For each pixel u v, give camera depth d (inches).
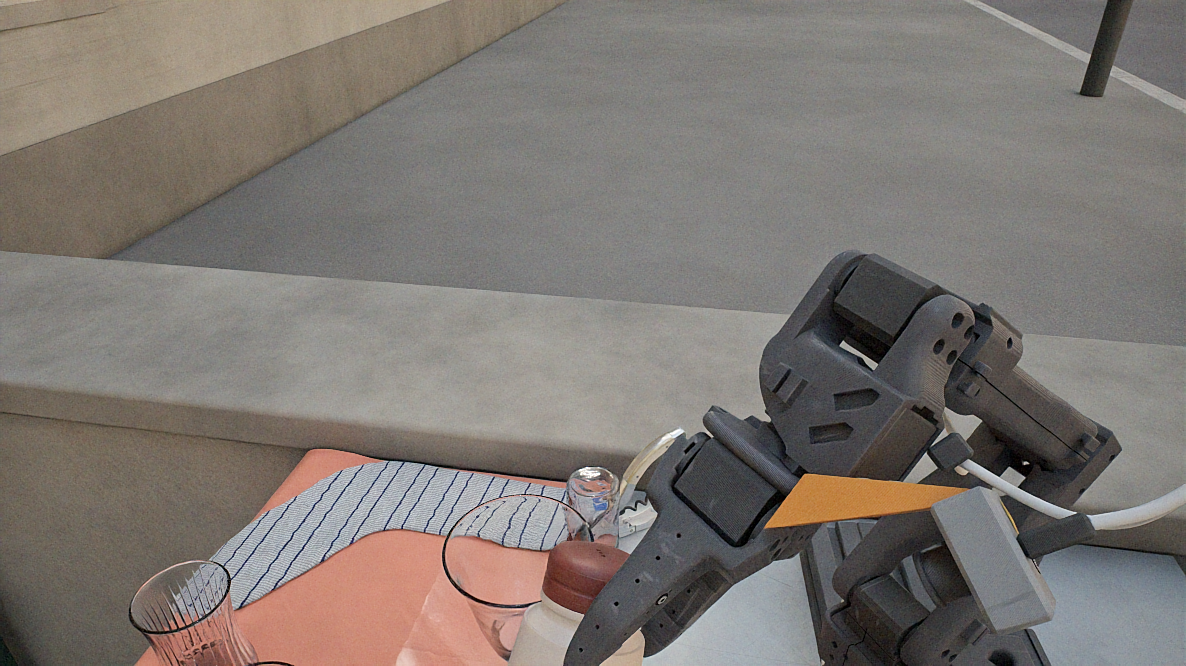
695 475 10.29
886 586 14.90
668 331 34.09
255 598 23.10
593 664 9.83
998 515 7.97
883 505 8.72
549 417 28.52
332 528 25.70
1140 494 24.67
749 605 23.05
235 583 23.50
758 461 9.90
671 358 32.10
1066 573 24.06
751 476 9.93
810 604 22.80
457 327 34.52
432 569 24.27
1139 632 22.12
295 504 26.46
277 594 23.44
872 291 10.41
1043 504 9.33
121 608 38.91
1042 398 11.56
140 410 30.39
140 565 36.80
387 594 23.46
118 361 32.16
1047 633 22.11
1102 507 24.42
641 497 27.22
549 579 11.06
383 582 23.87
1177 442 26.99
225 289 38.03
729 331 34.05
